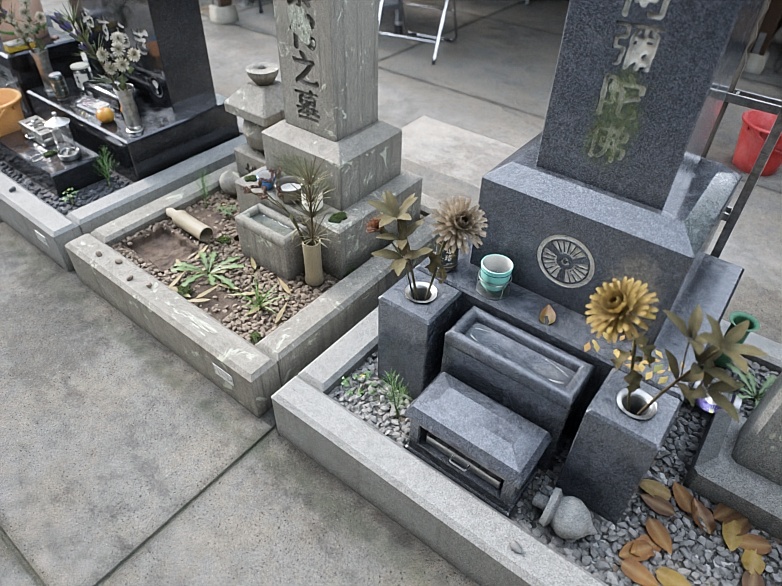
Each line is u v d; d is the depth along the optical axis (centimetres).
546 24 425.7
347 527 128.1
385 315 129.3
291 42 154.3
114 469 137.6
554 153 115.0
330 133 163.5
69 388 156.0
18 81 237.0
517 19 433.8
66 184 206.1
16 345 167.7
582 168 112.9
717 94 101.9
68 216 193.1
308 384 139.3
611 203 109.9
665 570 108.7
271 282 172.5
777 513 112.4
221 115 230.5
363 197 177.0
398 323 127.7
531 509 118.4
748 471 116.7
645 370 112.2
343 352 147.1
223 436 145.6
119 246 185.0
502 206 122.4
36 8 240.0
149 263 177.3
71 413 149.8
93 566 120.0
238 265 173.5
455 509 115.1
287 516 129.7
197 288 170.1
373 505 132.3
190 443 143.8
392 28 408.9
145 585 117.4
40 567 119.5
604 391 108.0
